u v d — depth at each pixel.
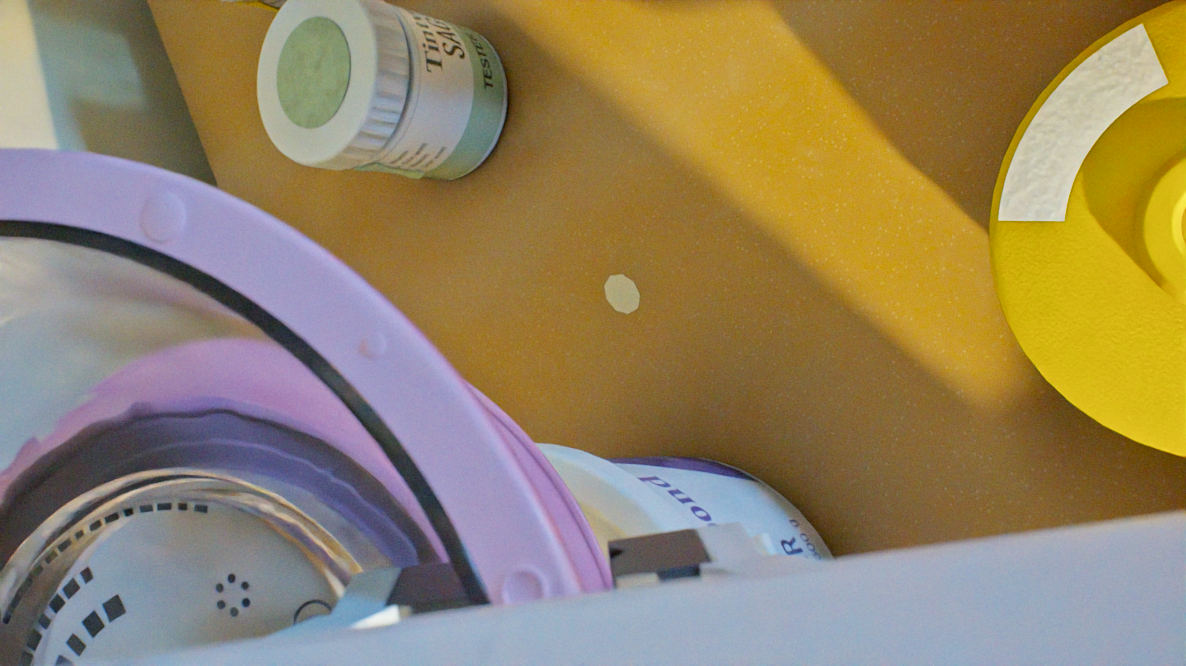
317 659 0.065
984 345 0.254
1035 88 0.247
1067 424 0.243
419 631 0.067
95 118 0.432
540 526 0.097
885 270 0.267
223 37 0.420
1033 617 0.058
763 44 0.287
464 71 0.320
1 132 0.396
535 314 0.331
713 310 0.295
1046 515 0.246
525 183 0.333
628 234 0.311
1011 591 0.062
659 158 0.305
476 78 0.324
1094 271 0.213
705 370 0.297
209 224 0.108
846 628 0.059
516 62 0.335
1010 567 0.065
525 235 0.333
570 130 0.323
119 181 0.111
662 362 0.305
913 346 0.263
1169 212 0.203
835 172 0.275
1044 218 0.218
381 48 0.293
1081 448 0.241
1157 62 0.206
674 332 0.302
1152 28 0.207
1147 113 0.207
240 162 0.414
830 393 0.276
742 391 0.290
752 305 0.288
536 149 0.331
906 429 0.264
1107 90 0.211
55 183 0.113
